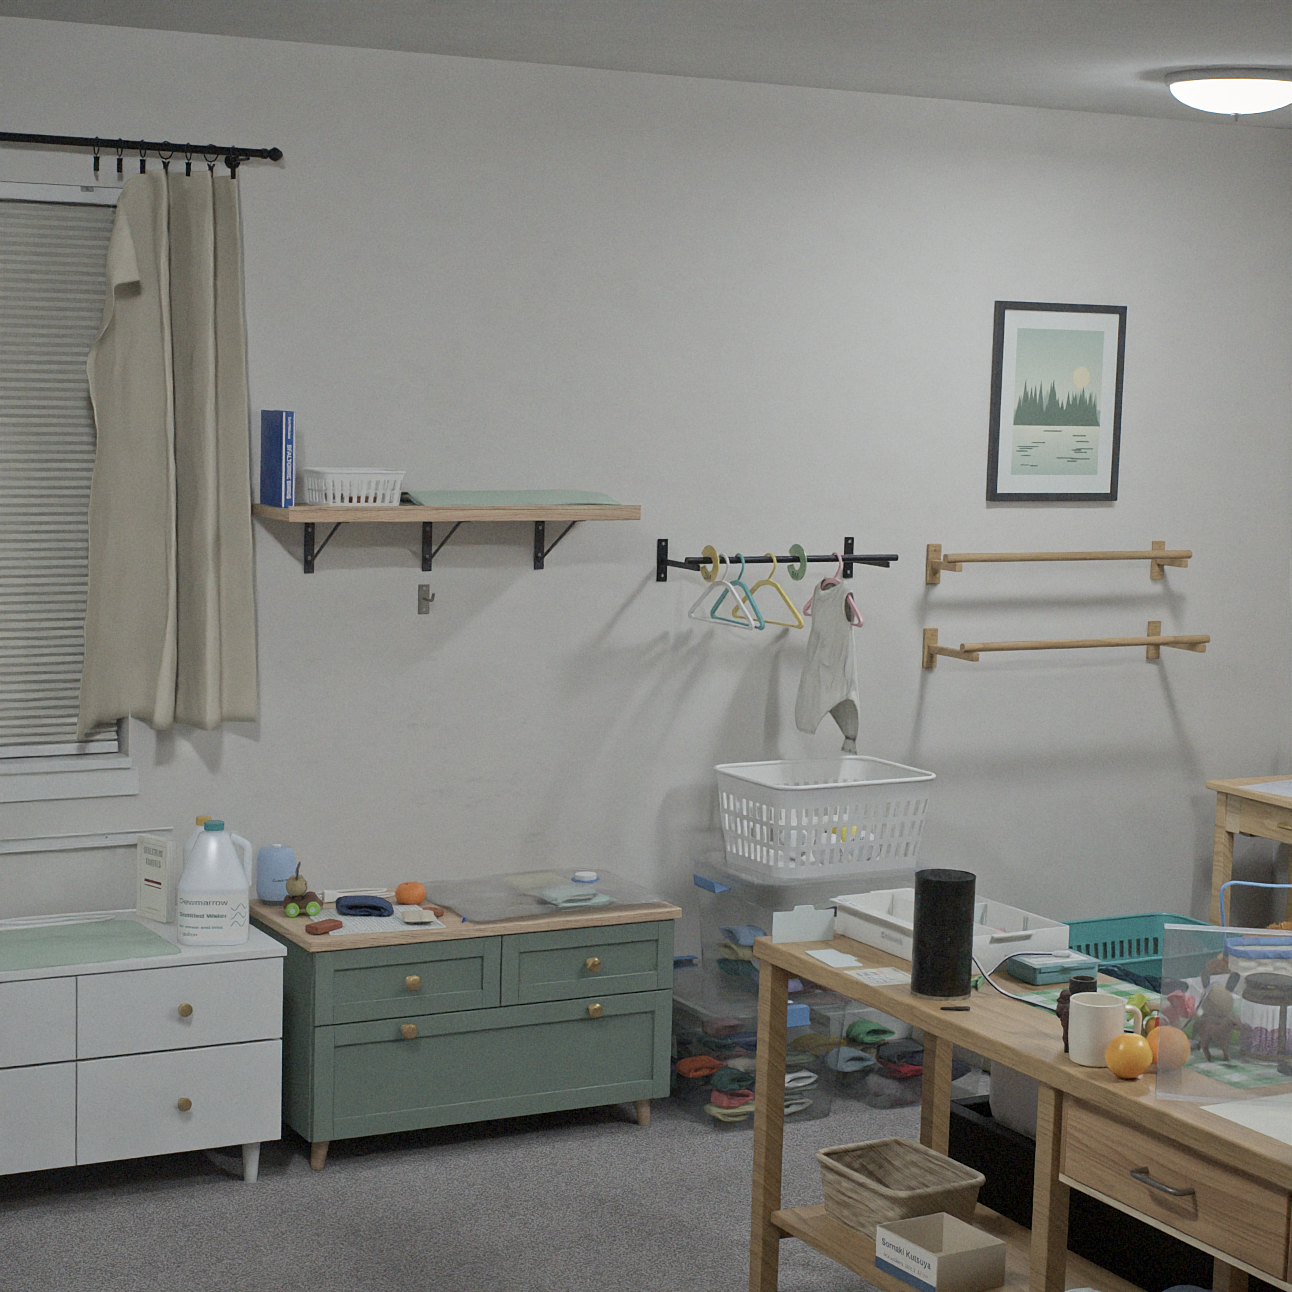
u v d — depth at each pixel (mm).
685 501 6152
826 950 4421
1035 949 4340
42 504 5453
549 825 6076
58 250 5409
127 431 5431
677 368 6100
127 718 5563
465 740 5945
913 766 6563
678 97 6018
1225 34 4995
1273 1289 4013
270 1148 5581
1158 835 6981
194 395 5410
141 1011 5134
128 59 5386
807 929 4493
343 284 5672
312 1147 5438
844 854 5922
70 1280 4766
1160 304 6774
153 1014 5147
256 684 5583
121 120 5394
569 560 6021
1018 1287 4211
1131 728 6893
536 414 5936
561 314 5937
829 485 6343
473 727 5951
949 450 6504
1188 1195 3519
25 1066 5044
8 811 5448
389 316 5733
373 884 5875
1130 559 6691
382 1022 5420
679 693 6206
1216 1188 3466
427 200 5745
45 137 5219
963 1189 4389
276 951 5256
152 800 5598
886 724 6508
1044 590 6699
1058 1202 3799
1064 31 5019
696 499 6166
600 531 6051
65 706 5531
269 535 5657
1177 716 6965
